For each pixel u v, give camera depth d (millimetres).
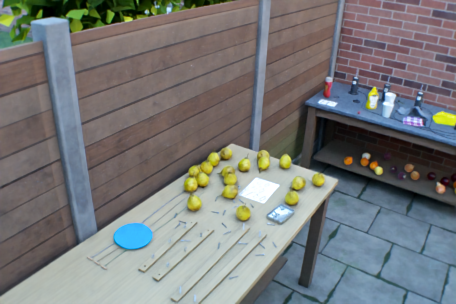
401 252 3052
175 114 2171
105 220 1955
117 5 2177
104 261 1715
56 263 1688
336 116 3503
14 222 1513
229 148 2662
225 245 1818
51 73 1432
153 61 1903
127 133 1905
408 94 3776
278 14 2800
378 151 4176
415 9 3446
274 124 3308
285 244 1861
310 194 2223
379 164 3883
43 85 1448
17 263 1577
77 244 1841
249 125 2938
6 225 1485
